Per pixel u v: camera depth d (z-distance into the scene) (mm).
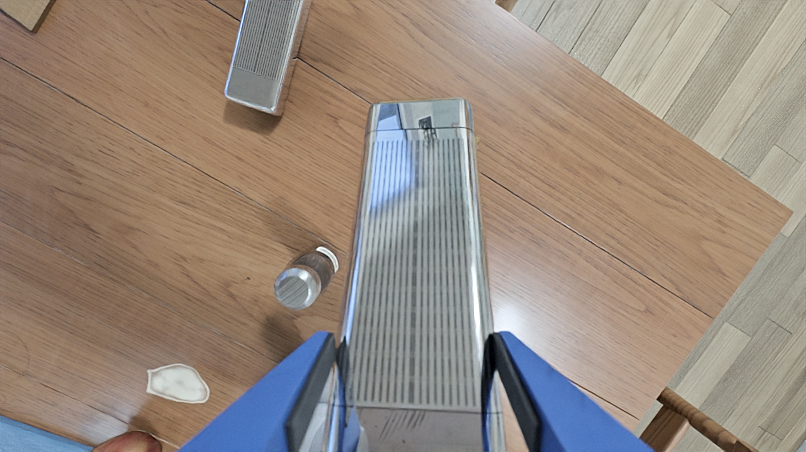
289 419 60
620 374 347
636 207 322
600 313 337
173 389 329
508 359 77
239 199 306
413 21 290
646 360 346
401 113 133
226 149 299
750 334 1169
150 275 312
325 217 311
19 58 282
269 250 314
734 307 1151
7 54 281
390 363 85
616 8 997
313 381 71
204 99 292
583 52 1011
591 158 314
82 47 282
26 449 326
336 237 314
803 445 1236
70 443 329
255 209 308
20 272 307
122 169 298
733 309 1152
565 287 331
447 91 300
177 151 298
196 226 308
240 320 322
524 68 300
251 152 300
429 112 132
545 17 992
